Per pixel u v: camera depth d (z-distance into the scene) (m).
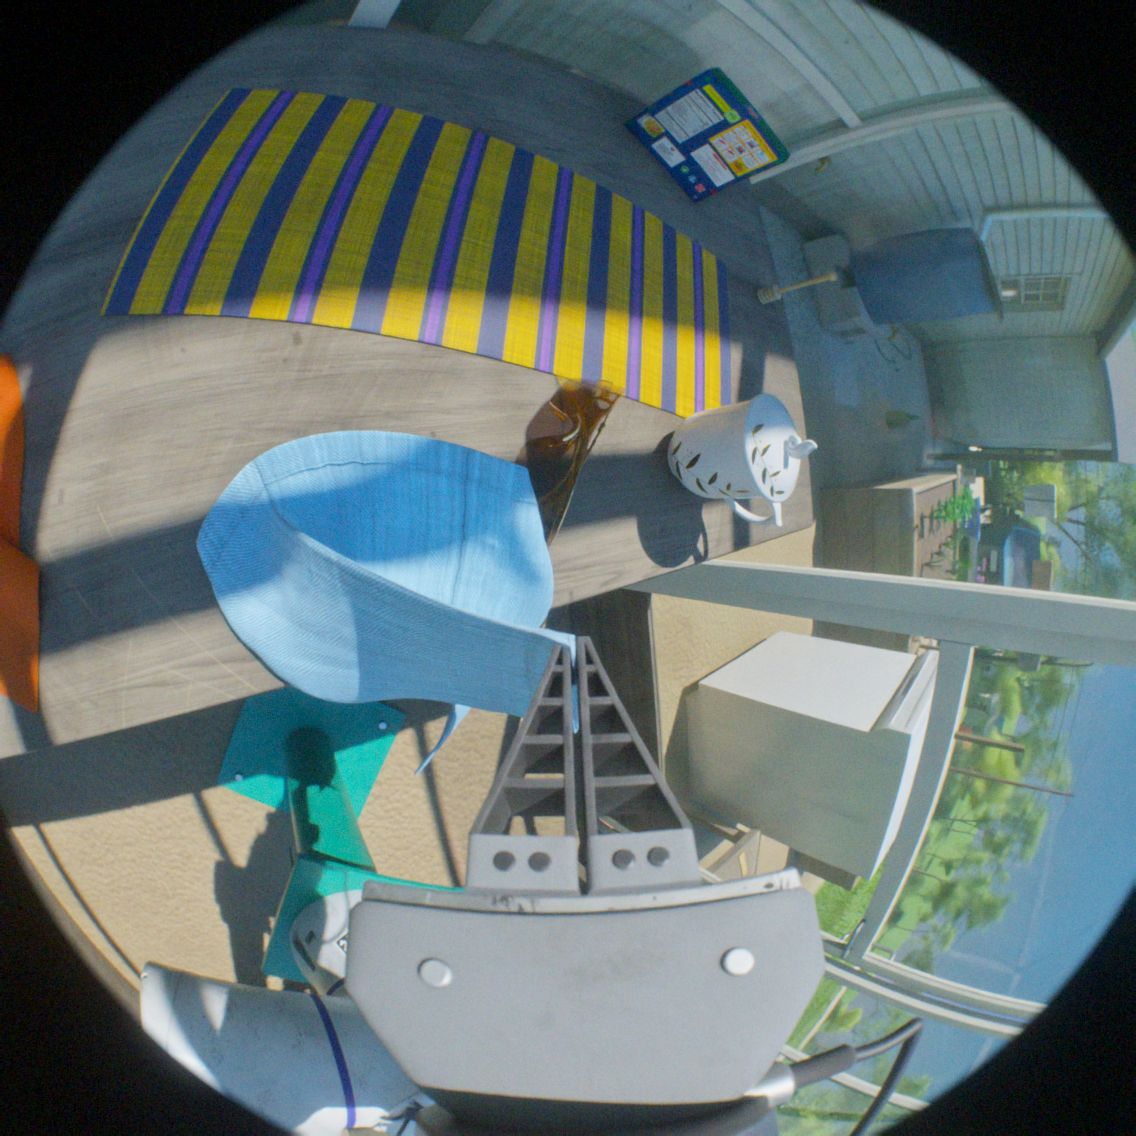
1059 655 0.357
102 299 0.116
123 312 0.129
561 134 0.288
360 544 0.240
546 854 0.079
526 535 0.264
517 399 0.299
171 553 0.177
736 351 0.446
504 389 0.293
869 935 0.625
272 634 0.202
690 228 0.394
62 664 0.127
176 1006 0.108
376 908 0.065
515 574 0.286
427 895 0.072
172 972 0.142
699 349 0.407
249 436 0.199
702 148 0.322
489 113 0.244
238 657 0.204
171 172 0.113
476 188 0.253
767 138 0.277
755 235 0.473
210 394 0.180
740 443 0.307
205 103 0.101
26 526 0.107
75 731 0.130
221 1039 0.111
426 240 0.241
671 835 0.083
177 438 0.172
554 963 0.059
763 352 0.480
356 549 0.237
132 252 0.119
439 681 0.216
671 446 0.371
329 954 0.310
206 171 0.131
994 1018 0.285
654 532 0.387
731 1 0.156
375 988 0.050
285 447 0.205
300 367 0.211
